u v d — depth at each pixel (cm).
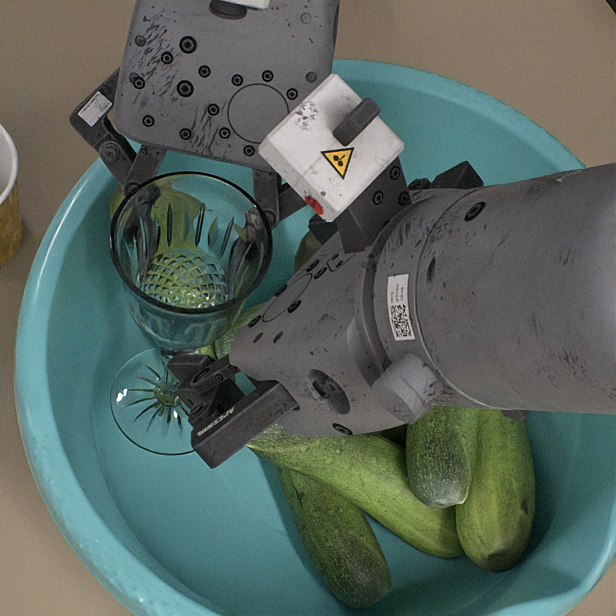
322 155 51.4
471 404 51.1
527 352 44.5
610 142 103.3
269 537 91.2
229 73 71.6
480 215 47.5
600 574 78.0
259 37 71.0
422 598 89.0
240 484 92.3
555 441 91.5
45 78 102.7
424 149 91.0
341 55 104.7
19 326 80.8
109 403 90.8
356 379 53.4
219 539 90.8
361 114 50.2
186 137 73.0
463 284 46.7
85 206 83.3
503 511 83.8
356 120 50.1
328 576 87.2
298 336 55.4
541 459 92.0
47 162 100.3
